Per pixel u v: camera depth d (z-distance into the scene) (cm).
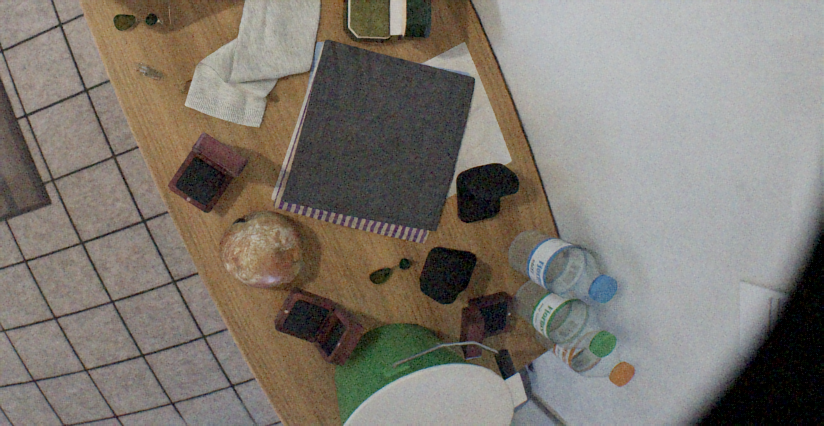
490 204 66.0
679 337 38.8
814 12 19.5
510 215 67.1
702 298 34.8
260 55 69.5
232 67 67.7
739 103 28.6
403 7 67.8
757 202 27.0
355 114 68.8
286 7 70.9
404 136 68.4
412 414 45.2
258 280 60.9
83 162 154.9
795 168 22.5
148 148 68.5
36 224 151.7
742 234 28.9
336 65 69.7
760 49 25.4
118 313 147.9
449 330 64.5
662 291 42.4
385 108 68.9
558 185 63.8
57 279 149.1
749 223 28.0
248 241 61.4
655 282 43.7
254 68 68.3
